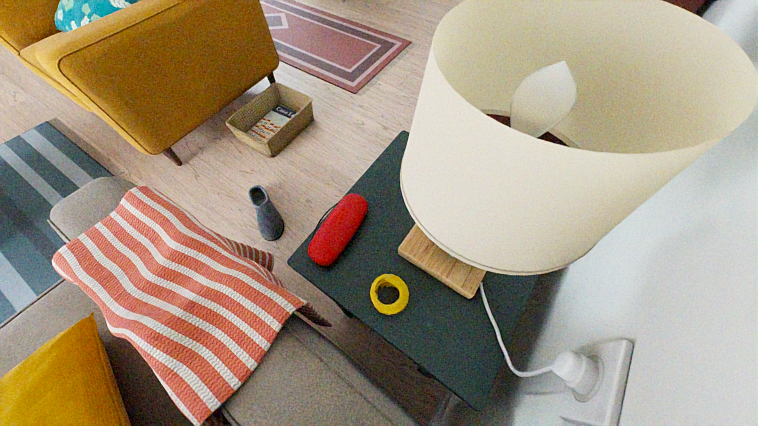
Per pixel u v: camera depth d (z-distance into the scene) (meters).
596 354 0.317
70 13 1.164
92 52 0.952
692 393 0.217
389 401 0.444
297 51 1.899
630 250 0.385
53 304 0.676
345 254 0.562
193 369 0.428
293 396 0.412
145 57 1.059
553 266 0.291
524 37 0.320
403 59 1.813
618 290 0.361
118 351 0.609
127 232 0.556
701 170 0.348
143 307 0.477
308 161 1.410
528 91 0.245
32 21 1.259
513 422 0.426
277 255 1.162
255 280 0.492
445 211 0.277
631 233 0.406
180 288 0.495
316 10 2.170
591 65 0.312
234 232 1.225
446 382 0.446
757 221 0.246
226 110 1.631
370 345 0.978
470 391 0.439
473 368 0.454
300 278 1.109
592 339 0.356
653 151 0.273
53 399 0.457
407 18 2.067
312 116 1.530
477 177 0.223
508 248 0.265
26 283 1.143
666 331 0.265
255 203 1.277
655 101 0.273
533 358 0.475
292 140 1.482
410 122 1.520
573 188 0.192
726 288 0.237
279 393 0.415
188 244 0.519
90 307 0.666
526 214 0.224
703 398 0.209
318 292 1.079
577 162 0.176
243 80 1.423
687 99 0.245
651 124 0.279
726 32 0.507
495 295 0.510
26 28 1.256
